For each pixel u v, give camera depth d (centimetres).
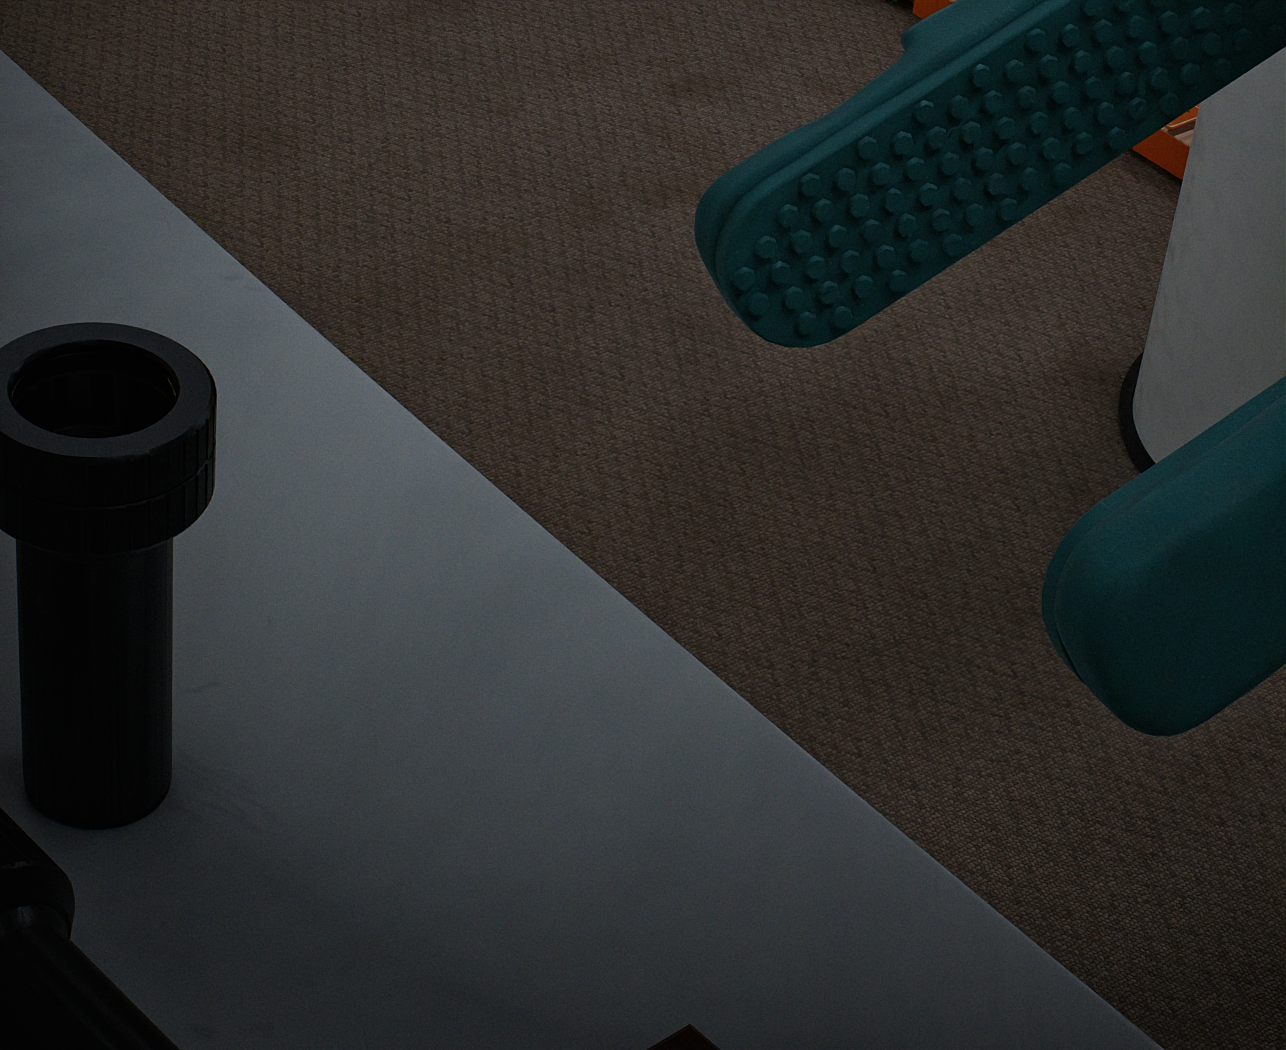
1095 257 231.8
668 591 190.3
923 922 64.1
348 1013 59.6
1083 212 237.4
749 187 37.8
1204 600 30.1
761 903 64.0
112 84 235.0
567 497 197.3
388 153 231.5
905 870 65.5
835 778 67.9
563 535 193.8
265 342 79.6
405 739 67.0
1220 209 195.9
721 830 65.8
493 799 65.7
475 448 200.6
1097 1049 61.5
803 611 190.3
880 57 255.2
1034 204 39.3
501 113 239.0
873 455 205.8
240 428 76.2
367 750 66.5
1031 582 195.9
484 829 64.8
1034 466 207.1
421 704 68.1
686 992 61.4
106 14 244.4
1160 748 183.1
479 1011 60.2
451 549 73.1
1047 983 63.0
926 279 39.0
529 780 66.4
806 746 179.2
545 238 224.1
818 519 198.8
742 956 62.6
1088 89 38.9
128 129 229.5
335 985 60.2
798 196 37.8
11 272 80.7
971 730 182.4
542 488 197.8
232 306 80.8
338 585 71.3
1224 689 30.6
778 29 257.1
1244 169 193.1
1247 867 174.6
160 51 240.4
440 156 232.2
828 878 64.9
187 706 66.9
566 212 227.6
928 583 194.4
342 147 231.4
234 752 65.8
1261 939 169.5
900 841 66.3
